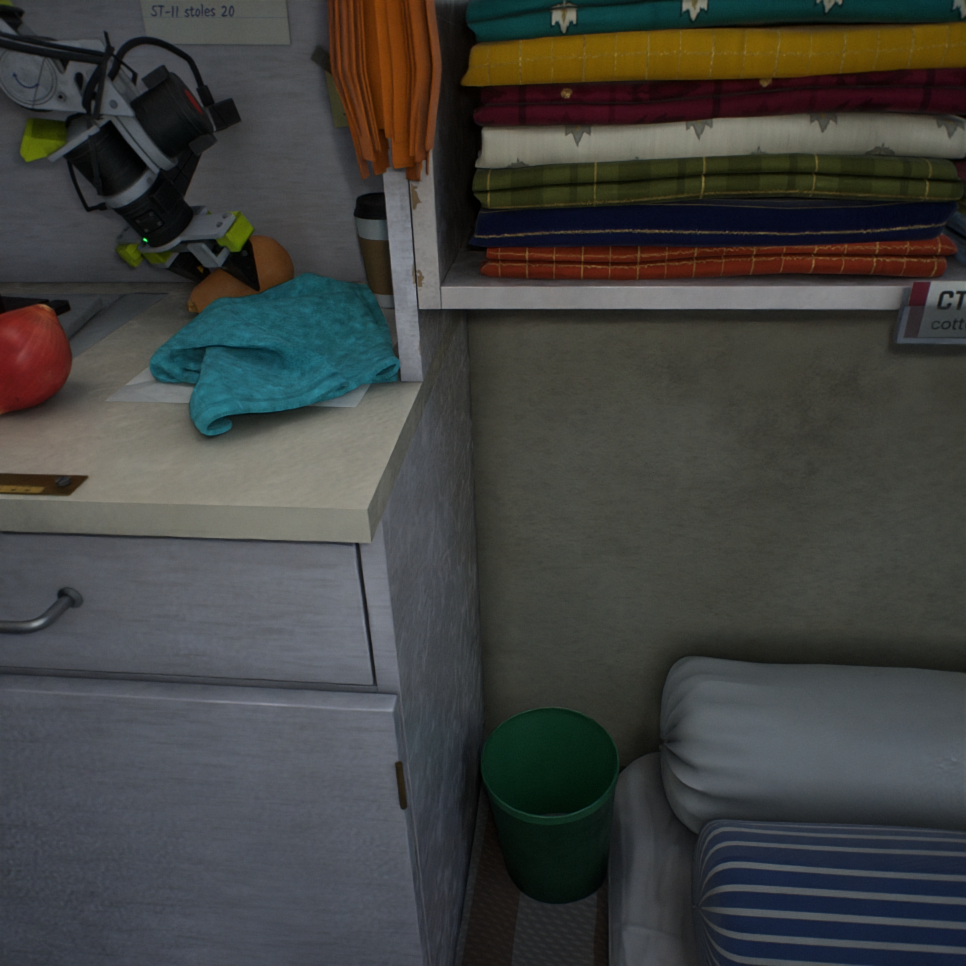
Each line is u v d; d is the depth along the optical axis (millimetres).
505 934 1010
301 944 768
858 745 973
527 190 603
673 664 1184
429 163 590
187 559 575
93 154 700
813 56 541
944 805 954
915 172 570
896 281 609
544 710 1078
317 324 727
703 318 929
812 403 965
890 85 550
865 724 986
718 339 939
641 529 1076
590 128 589
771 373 952
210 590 587
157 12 823
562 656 1199
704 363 955
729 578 1100
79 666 640
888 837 888
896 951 804
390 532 571
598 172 588
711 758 984
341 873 707
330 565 564
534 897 1047
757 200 611
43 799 699
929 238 597
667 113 574
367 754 629
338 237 918
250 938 772
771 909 824
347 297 755
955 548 1041
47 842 729
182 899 751
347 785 649
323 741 627
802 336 927
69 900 772
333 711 609
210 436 601
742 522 1055
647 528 1075
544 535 1097
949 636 1109
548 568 1123
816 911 822
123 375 712
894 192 576
